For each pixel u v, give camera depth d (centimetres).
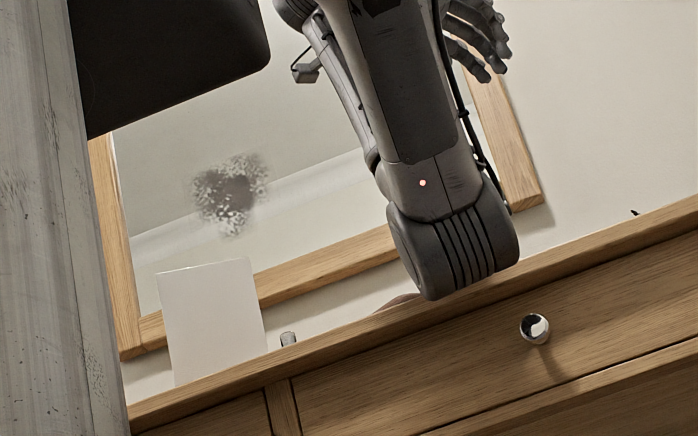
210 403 142.6
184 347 153.1
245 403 141.7
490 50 161.7
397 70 117.4
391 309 138.2
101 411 63.4
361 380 138.6
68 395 60.9
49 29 76.1
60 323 62.9
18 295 62.0
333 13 114.6
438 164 123.0
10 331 60.8
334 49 139.2
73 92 76.2
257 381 140.9
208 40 98.7
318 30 141.4
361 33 114.9
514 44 192.6
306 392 140.0
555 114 185.1
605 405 133.9
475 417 132.8
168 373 186.2
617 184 177.2
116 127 104.7
